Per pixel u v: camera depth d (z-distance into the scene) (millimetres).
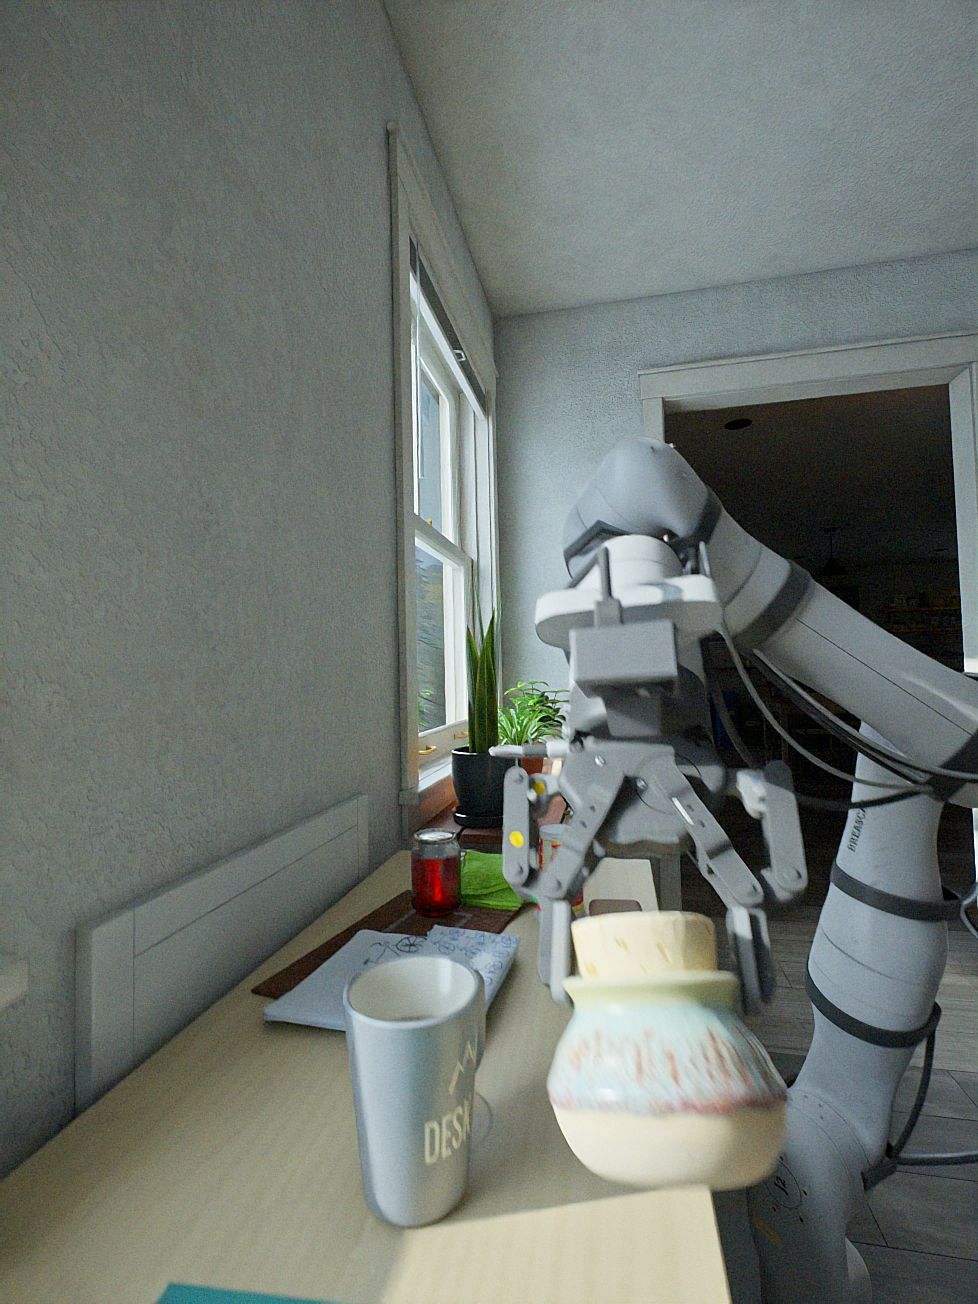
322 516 880
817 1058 567
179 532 587
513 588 2243
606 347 2203
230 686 658
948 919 474
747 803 274
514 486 2256
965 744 409
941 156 1607
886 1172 522
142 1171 374
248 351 710
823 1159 506
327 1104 429
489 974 566
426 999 401
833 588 7909
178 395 592
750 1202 555
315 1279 304
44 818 440
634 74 1366
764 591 410
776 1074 197
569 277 2063
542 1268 307
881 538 6435
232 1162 380
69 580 466
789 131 1521
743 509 5128
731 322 2115
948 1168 1223
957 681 410
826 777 5559
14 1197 357
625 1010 204
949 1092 1439
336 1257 316
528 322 2267
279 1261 314
